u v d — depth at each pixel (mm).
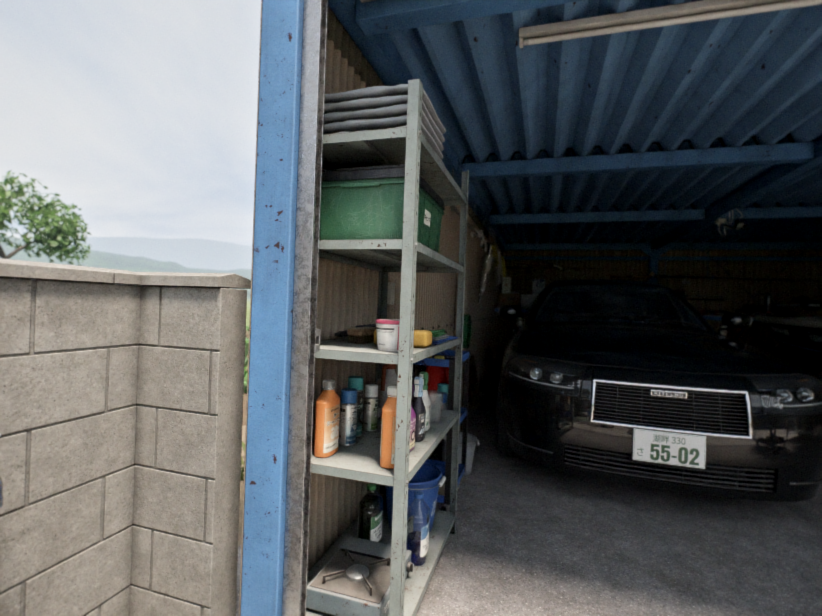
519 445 2655
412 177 1287
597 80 2347
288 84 1238
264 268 1256
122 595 1344
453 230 4050
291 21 1237
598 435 2337
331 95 1430
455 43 2187
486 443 3540
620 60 2267
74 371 1180
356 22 1650
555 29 1868
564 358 2630
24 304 1062
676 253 7567
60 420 1150
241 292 1362
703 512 2442
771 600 1703
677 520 2336
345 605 1380
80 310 1191
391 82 2192
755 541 2147
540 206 5537
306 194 1247
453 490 2149
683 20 1744
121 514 1329
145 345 1366
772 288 7133
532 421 2545
